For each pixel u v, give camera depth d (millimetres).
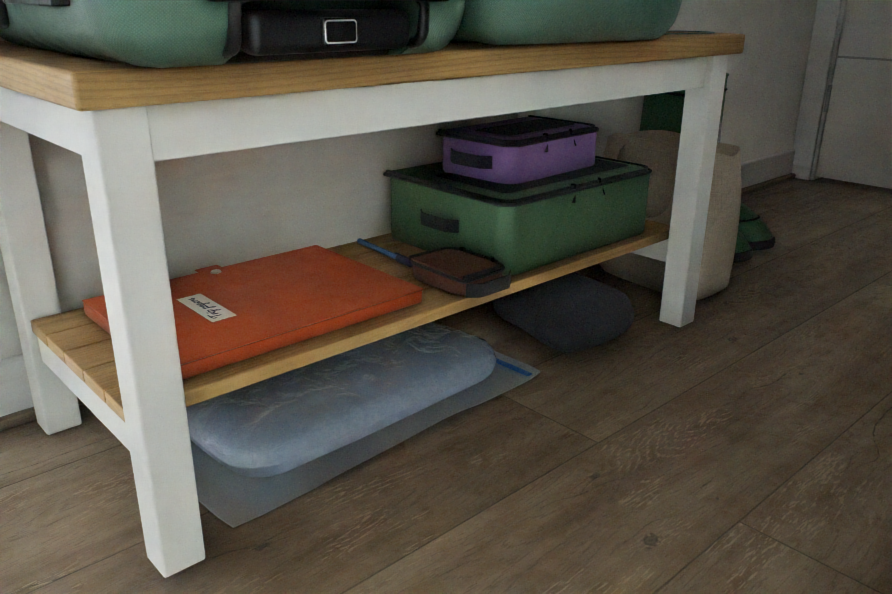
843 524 810
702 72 1135
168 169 1048
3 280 946
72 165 964
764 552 768
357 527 799
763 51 2057
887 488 869
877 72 2122
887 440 963
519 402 1046
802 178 2323
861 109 2174
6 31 711
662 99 1565
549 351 1195
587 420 1003
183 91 597
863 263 1599
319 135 720
